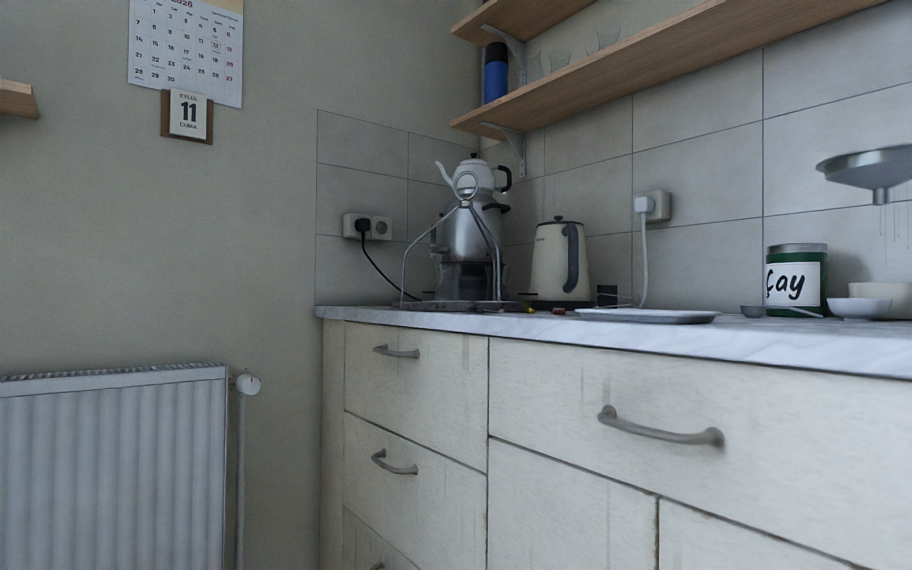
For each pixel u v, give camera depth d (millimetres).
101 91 1058
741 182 1029
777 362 443
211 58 1188
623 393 596
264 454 1261
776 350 443
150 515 1001
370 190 1453
